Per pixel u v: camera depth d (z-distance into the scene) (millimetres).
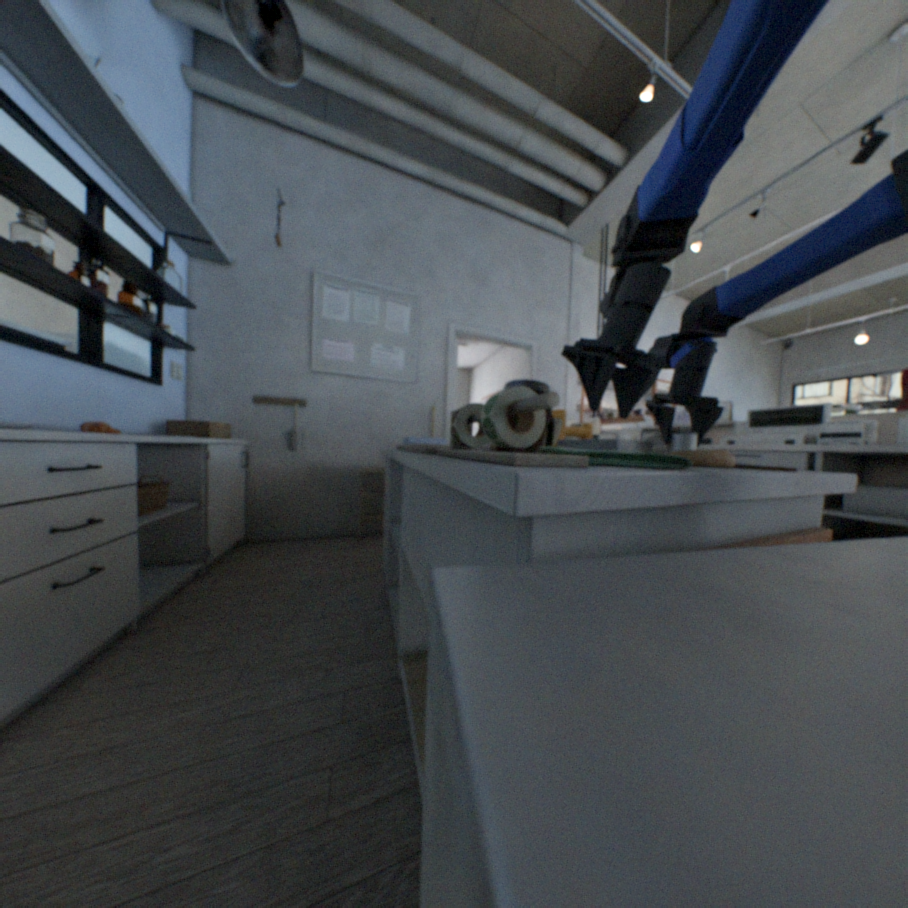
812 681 70
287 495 2100
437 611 104
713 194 2734
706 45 1607
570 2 1580
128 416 1384
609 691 66
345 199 2127
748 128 2154
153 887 435
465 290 2545
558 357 2987
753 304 414
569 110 2113
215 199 1828
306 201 2029
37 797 535
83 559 808
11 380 905
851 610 105
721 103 210
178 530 1434
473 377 5711
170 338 1486
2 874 435
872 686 69
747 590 120
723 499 259
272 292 1986
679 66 1755
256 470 2015
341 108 2075
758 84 197
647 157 2064
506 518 236
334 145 2074
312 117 1908
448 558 390
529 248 2777
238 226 1885
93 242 1112
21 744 626
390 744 683
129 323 1299
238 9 1076
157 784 571
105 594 882
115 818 514
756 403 5700
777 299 3953
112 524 905
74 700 743
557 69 1879
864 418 1245
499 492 188
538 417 303
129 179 1256
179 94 1633
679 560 153
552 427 637
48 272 898
